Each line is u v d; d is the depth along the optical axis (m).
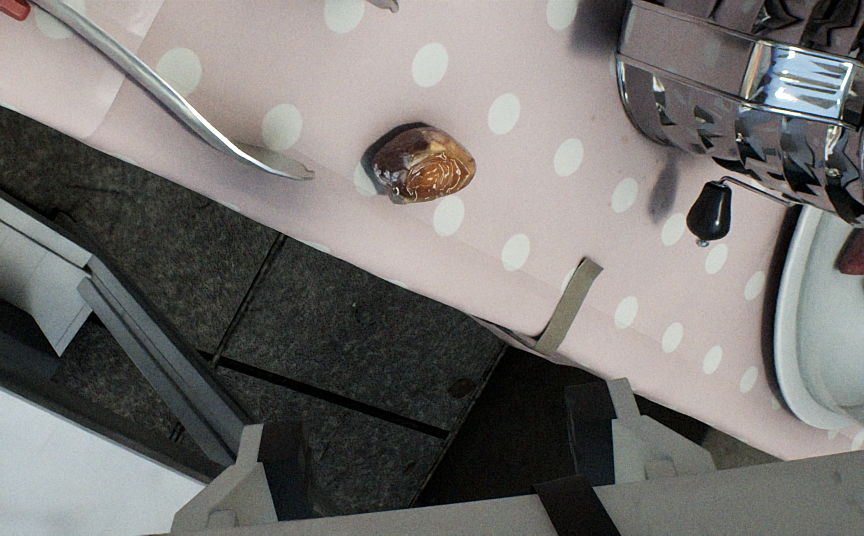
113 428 0.562
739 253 0.533
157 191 1.226
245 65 0.350
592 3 0.416
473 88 0.403
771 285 0.560
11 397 0.494
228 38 0.344
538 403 1.561
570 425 0.243
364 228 0.400
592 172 0.453
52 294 1.042
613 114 0.446
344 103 0.376
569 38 0.417
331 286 1.411
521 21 0.401
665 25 0.371
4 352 0.926
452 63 0.393
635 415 0.224
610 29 0.426
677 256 0.507
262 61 0.353
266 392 1.427
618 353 0.510
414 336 1.523
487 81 0.405
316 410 1.486
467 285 0.439
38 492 0.523
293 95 0.364
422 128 0.387
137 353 0.931
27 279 1.022
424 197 0.386
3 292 1.014
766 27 0.371
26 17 0.287
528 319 0.468
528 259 0.454
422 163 0.379
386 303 1.471
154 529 0.570
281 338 1.403
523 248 0.450
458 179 0.390
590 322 0.491
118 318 0.977
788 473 0.185
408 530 0.194
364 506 1.615
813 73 0.338
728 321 0.553
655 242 0.494
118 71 0.328
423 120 0.397
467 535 0.190
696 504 0.184
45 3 0.290
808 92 0.341
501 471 1.572
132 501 0.555
